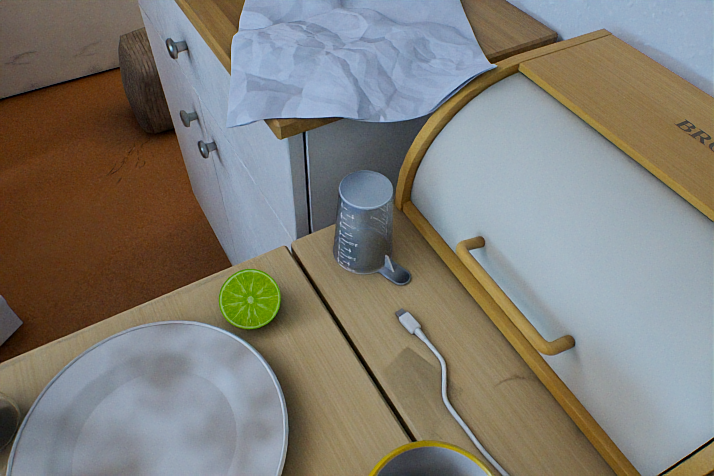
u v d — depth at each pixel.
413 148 0.501
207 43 0.587
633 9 0.515
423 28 0.554
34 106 1.864
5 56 1.789
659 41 0.504
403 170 0.517
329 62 0.509
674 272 0.355
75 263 1.421
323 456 0.395
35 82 1.898
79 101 1.888
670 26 0.490
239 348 0.430
